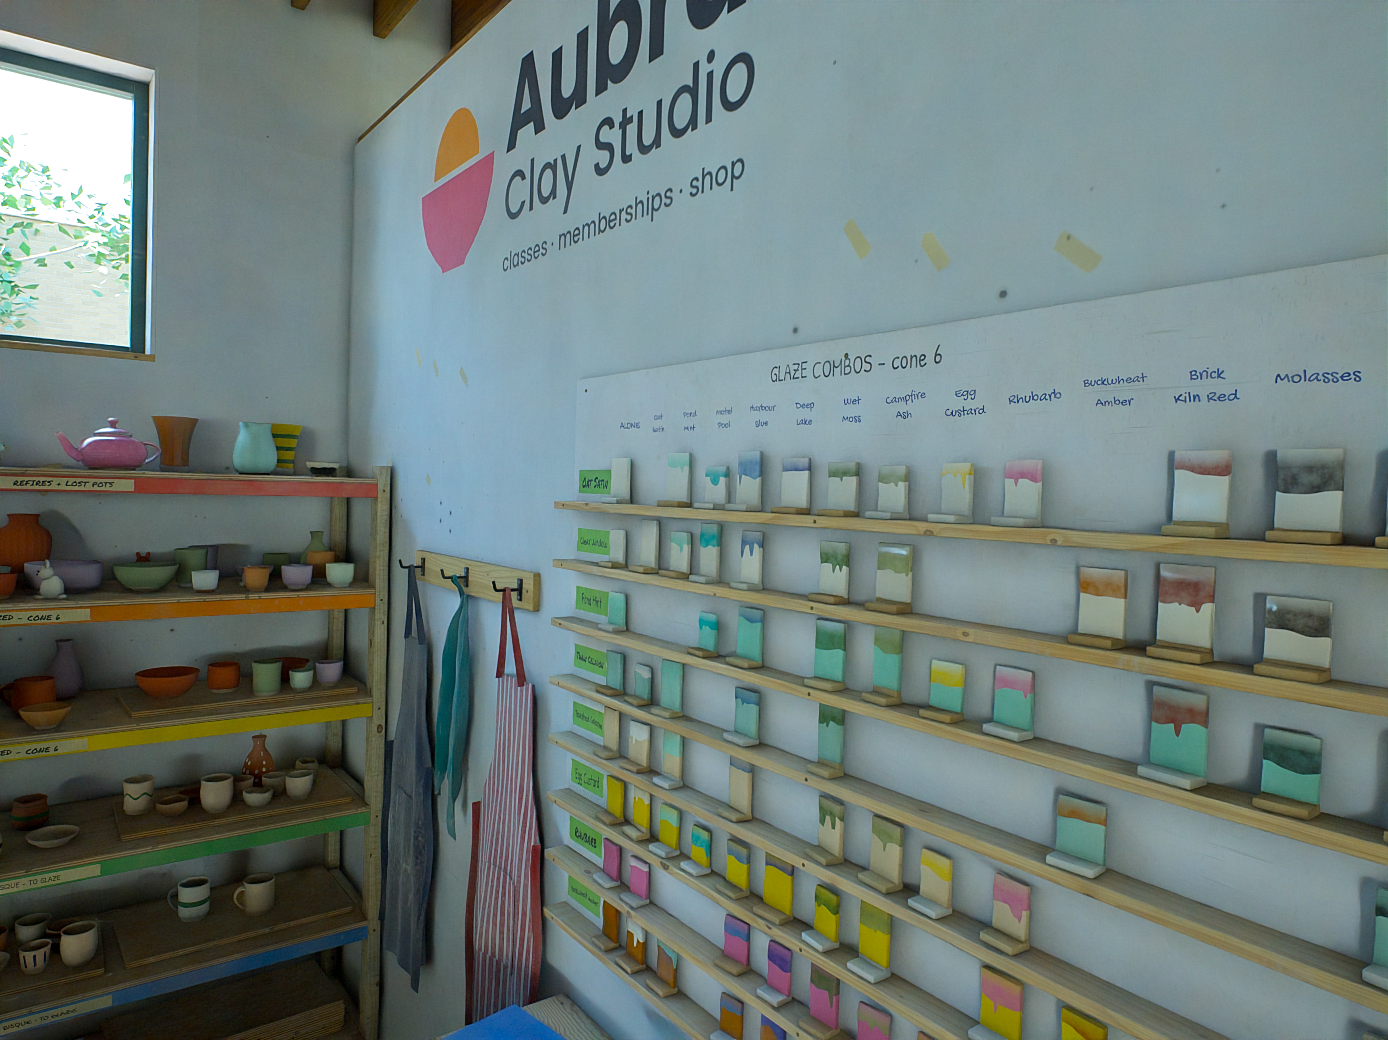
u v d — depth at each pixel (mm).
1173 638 886
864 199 1260
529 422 2062
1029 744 995
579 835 1839
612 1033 1757
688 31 1592
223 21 2892
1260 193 861
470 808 2301
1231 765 864
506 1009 1756
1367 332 781
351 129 3140
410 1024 2622
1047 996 1014
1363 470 782
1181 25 920
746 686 1430
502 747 2072
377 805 2773
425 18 3280
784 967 1322
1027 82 1059
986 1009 1055
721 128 1515
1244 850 854
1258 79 863
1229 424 869
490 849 2084
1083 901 981
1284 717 829
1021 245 1063
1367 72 794
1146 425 932
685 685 1559
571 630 1773
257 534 3007
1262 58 860
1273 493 838
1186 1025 881
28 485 2228
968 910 1098
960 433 1114
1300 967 772
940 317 1155
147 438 2809
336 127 3110
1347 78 805
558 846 1867
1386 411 770
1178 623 882
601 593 1781
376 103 3187
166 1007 2753
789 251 1380
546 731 1983
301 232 3055
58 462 2676
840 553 1239
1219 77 891
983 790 1083
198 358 2884
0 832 2475
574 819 1856
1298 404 822
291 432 2910
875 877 1178
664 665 1566
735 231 1483
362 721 3002
